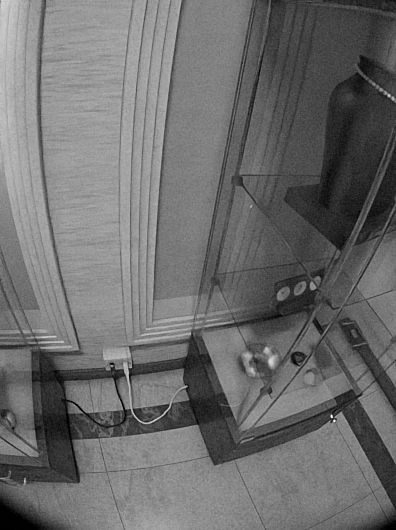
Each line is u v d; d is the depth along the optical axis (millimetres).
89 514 613
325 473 844
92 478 740
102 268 787
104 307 874
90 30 457
